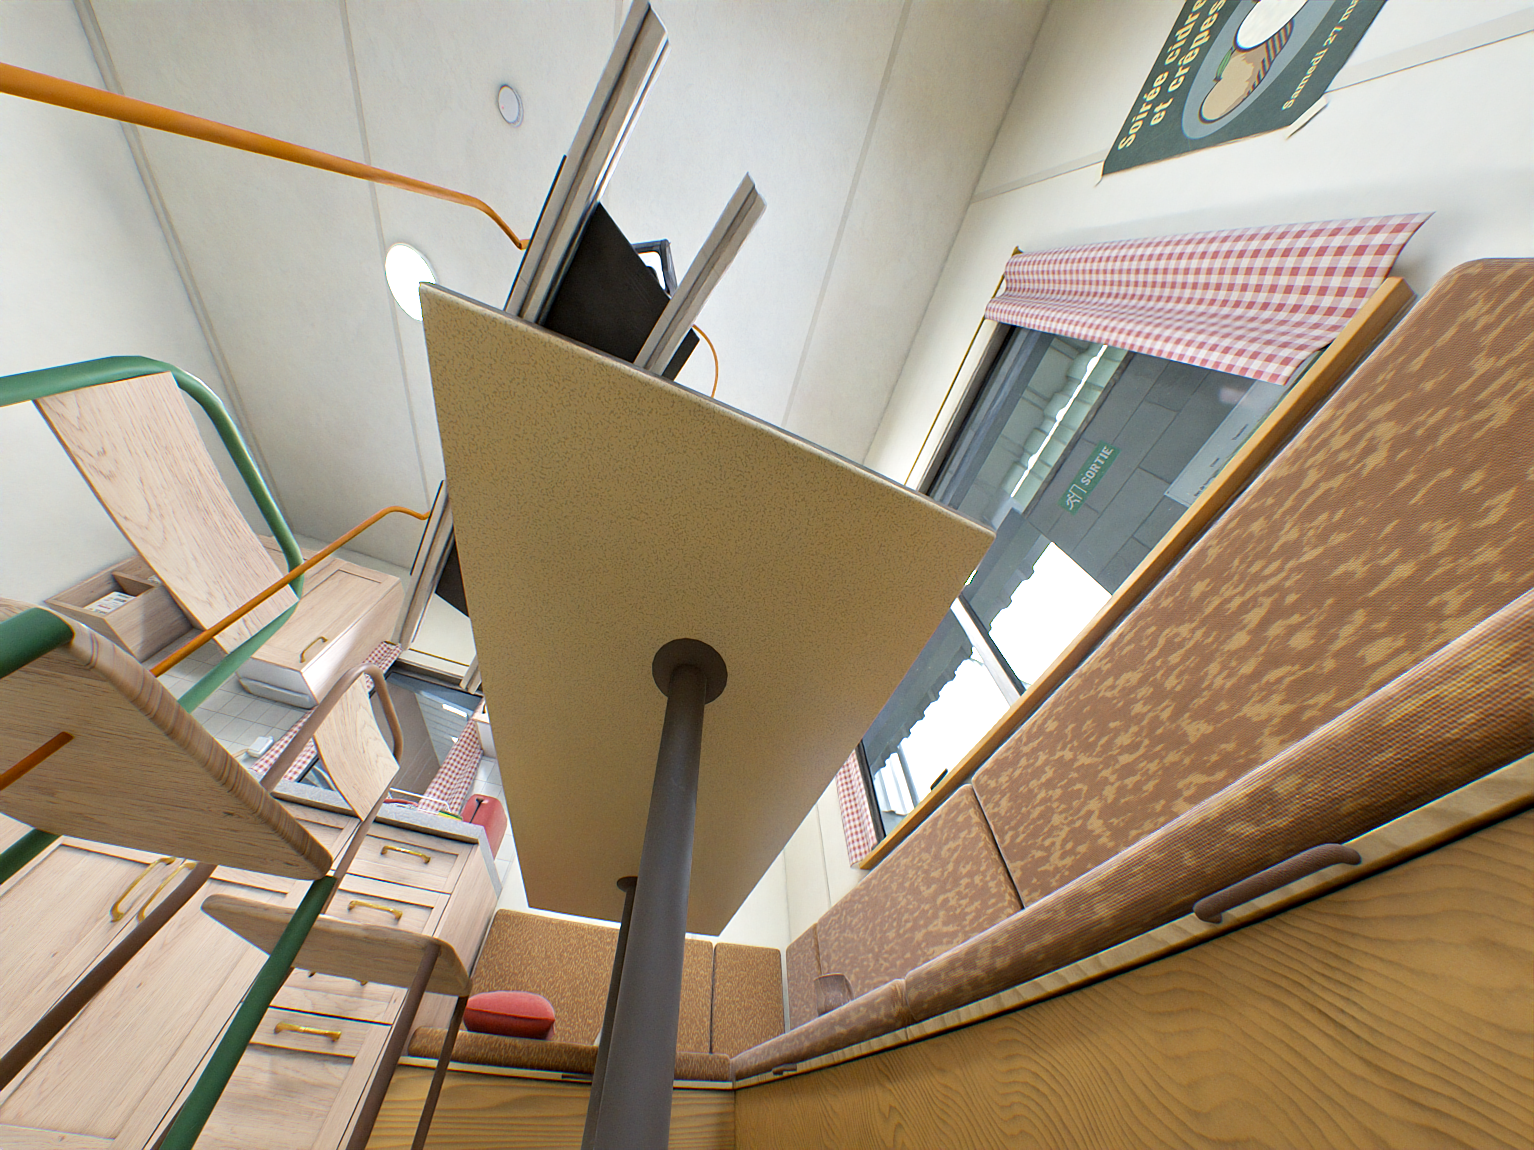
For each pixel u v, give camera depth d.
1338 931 0.221
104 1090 0.713
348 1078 0.862
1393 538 0.402
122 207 1.449
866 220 1.649
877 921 1.205
